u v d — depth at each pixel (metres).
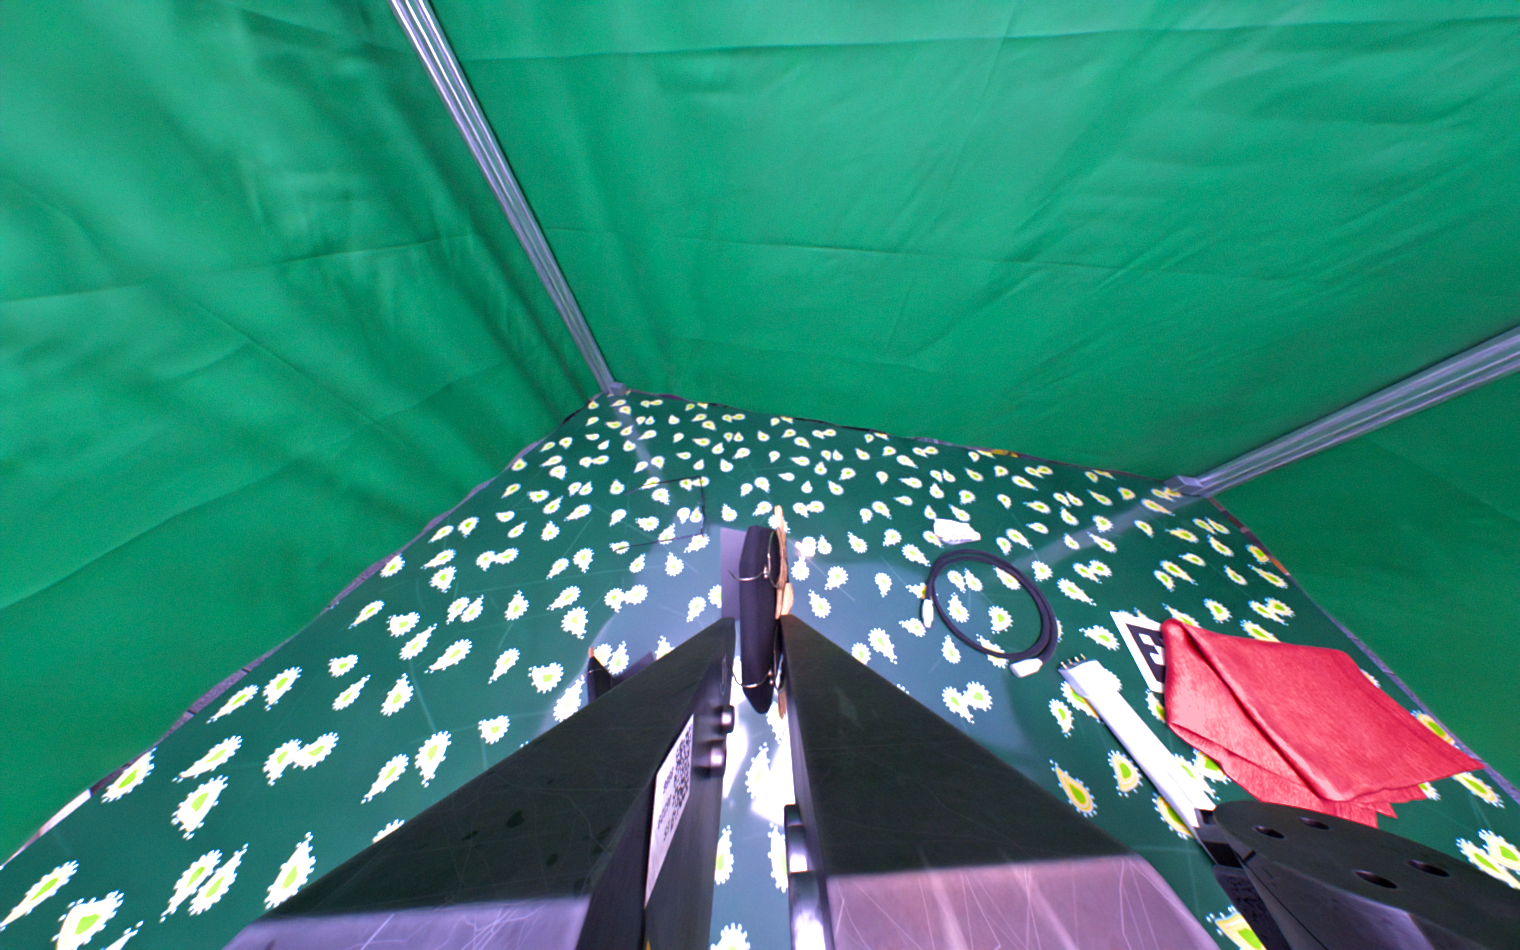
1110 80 0.262
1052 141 0.294
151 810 0.256
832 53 0.289
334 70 0.301
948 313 0.438
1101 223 0.333
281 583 0.340
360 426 0.369
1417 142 0.251
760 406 0.678
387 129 0.341
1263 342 0.374
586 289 0.565
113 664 0.263
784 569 0.129
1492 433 0.327
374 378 0.368
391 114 0.339
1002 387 0.506
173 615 0.278
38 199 0.204
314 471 0.344
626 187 0.417
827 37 0.283
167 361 0.255
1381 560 0.368
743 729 0.301
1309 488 0.437
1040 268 0.378
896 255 0.401
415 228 0.376
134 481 0.255
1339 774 0.279
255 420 0.302
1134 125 0.280
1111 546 0.461
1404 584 0.349
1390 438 0.383
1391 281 0.311
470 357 0.462
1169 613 0.391
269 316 0.294
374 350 0.365
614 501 0.503
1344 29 0.225
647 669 0.060
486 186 0.436
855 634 0.365
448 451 0.463
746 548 0.091
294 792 0.264
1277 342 0.371
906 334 0.482
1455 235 0.280
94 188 0.217
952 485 0.545
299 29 0.279
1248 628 0.379
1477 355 0.325
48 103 0.199
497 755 0.284
